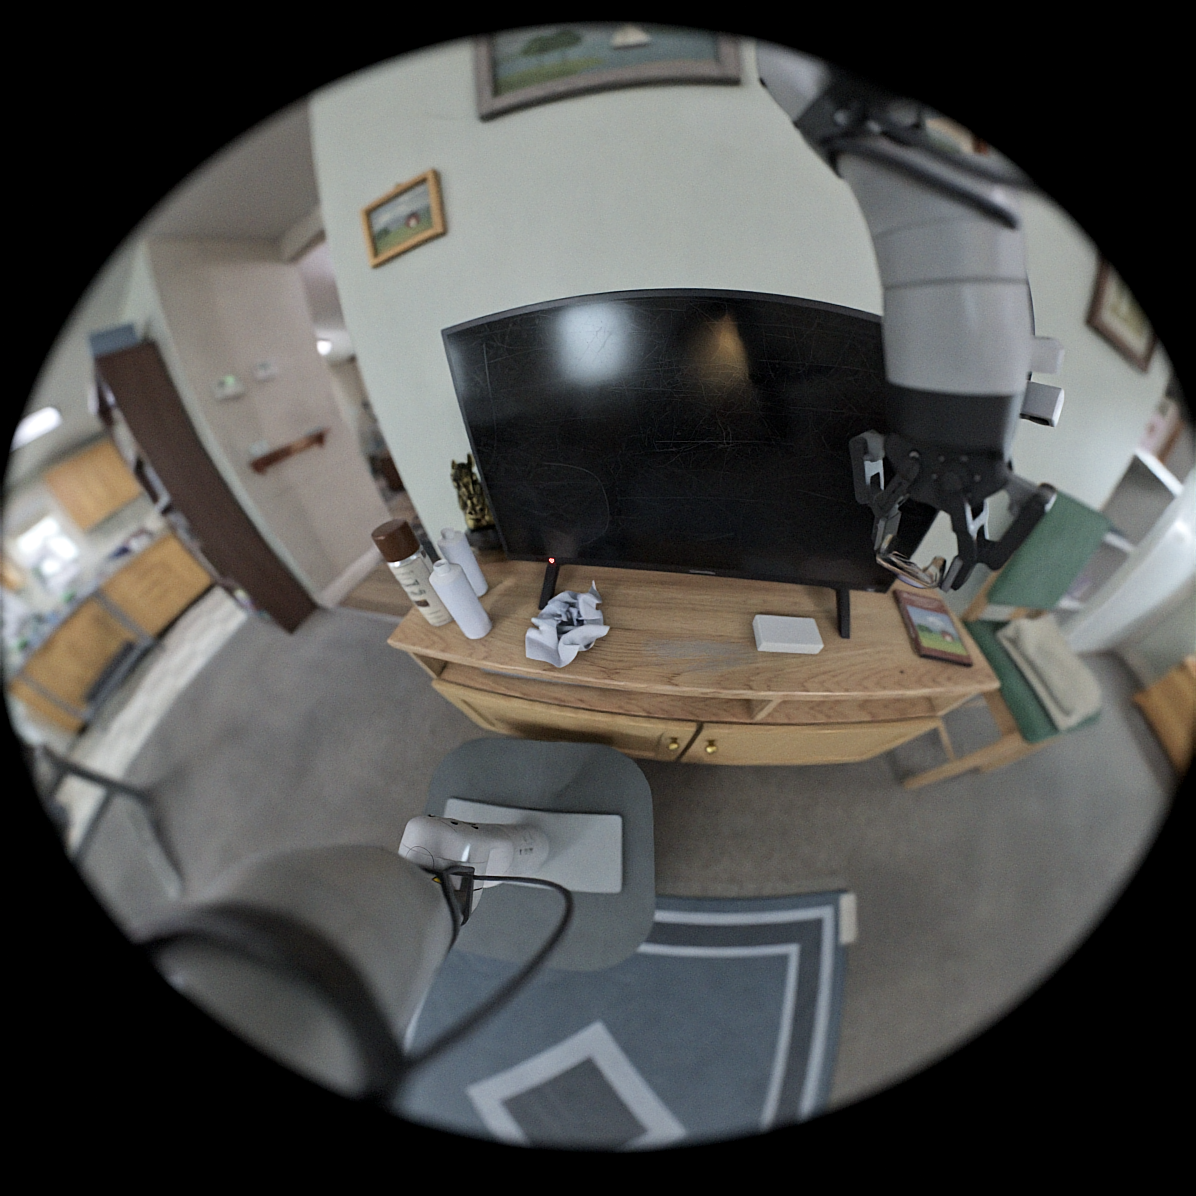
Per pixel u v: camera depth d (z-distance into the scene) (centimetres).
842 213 14.8
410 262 28.4
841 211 14.6
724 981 26.9
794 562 41.8
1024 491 6.5
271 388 76.2
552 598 52.9
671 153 13.5
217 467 70.3
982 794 41.8
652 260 28.5
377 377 46.7
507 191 19.7
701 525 41.3
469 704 64.4
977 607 45.4
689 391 28.4
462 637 47.3
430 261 28.8
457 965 30.1
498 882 22.9
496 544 61.6
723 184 16.5
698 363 25.8
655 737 56.8
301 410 96.5
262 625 129.1
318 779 65.5
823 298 26.6
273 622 119.1
